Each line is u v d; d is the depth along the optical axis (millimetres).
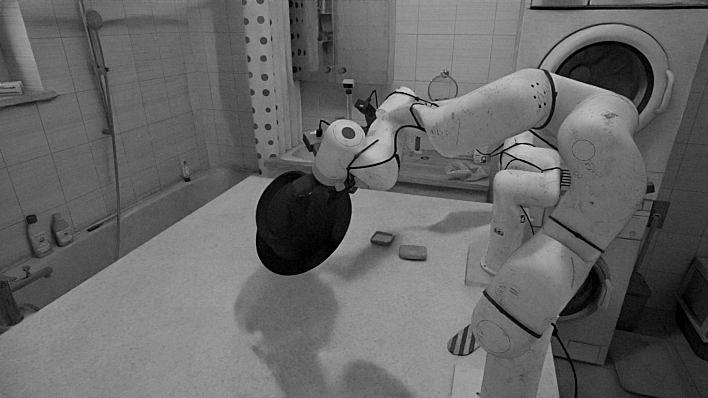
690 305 2203
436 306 1124
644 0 1424
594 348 2001
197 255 1367
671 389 1909
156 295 1169
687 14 1406
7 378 900
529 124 569
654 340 2188
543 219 1840
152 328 1045
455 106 617
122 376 905
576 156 506
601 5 1480
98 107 2135
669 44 1452
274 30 2186
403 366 930
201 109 2895
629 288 2179
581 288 2081
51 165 1939
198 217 1628
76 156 2052
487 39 2183
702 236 2225
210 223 1580
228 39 2634
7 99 1696
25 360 947
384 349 978
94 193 2172
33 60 1816
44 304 1883
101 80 2062
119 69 2227
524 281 553
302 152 2528
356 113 2559
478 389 840
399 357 955
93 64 2021
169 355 961
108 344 994
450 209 1695
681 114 1519
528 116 557
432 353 966
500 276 585
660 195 2212
